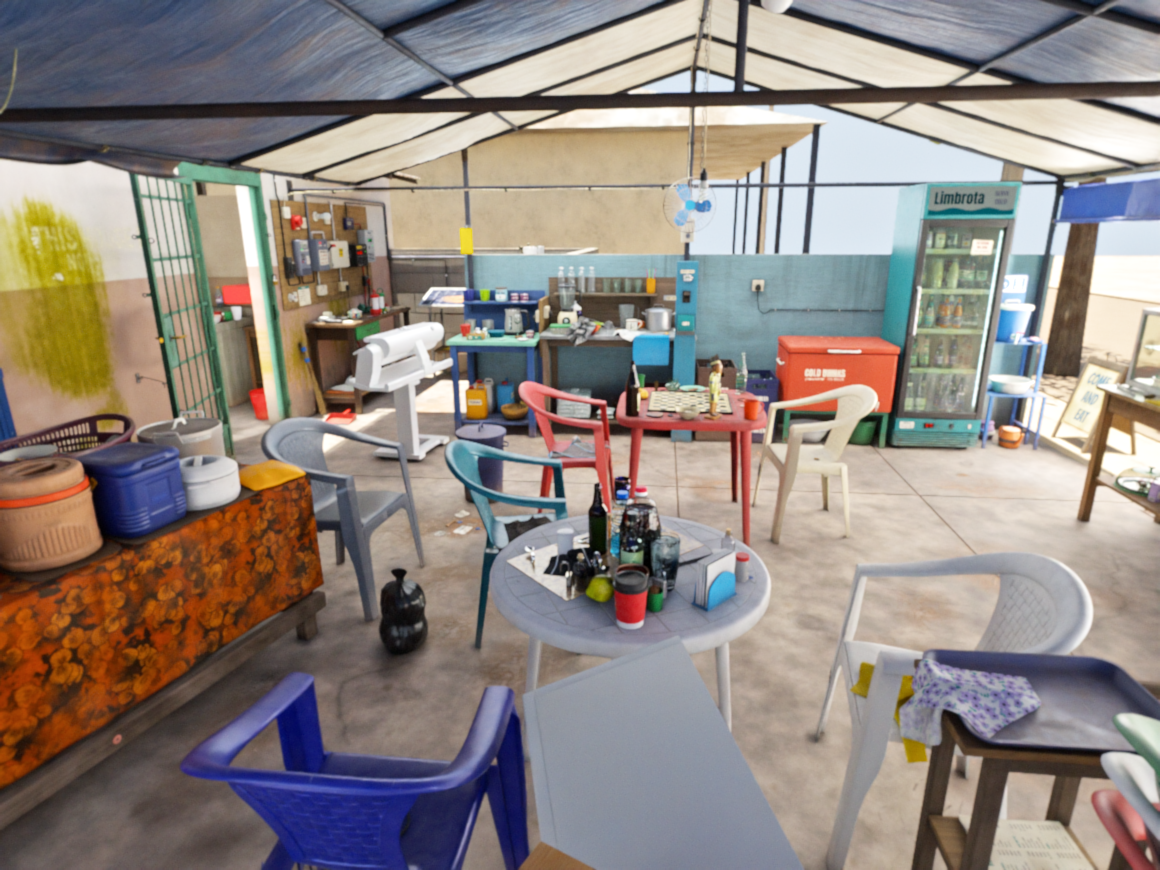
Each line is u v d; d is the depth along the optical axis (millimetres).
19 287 3479
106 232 4012
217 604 2432
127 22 2102
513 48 3508
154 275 3953
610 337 5440
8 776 1860
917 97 1854
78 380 3848
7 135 2746
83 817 2031
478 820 2014
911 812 2036
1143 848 1300
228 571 2464
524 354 6186
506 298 5867
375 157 5042
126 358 4189
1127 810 1121
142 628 2177
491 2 2926
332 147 4323
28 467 2048
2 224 3380
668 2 3632
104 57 2264
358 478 4811
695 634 1668
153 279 3945
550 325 5521
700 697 1267
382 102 2007
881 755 1692
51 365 3674
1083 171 4930
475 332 5658
